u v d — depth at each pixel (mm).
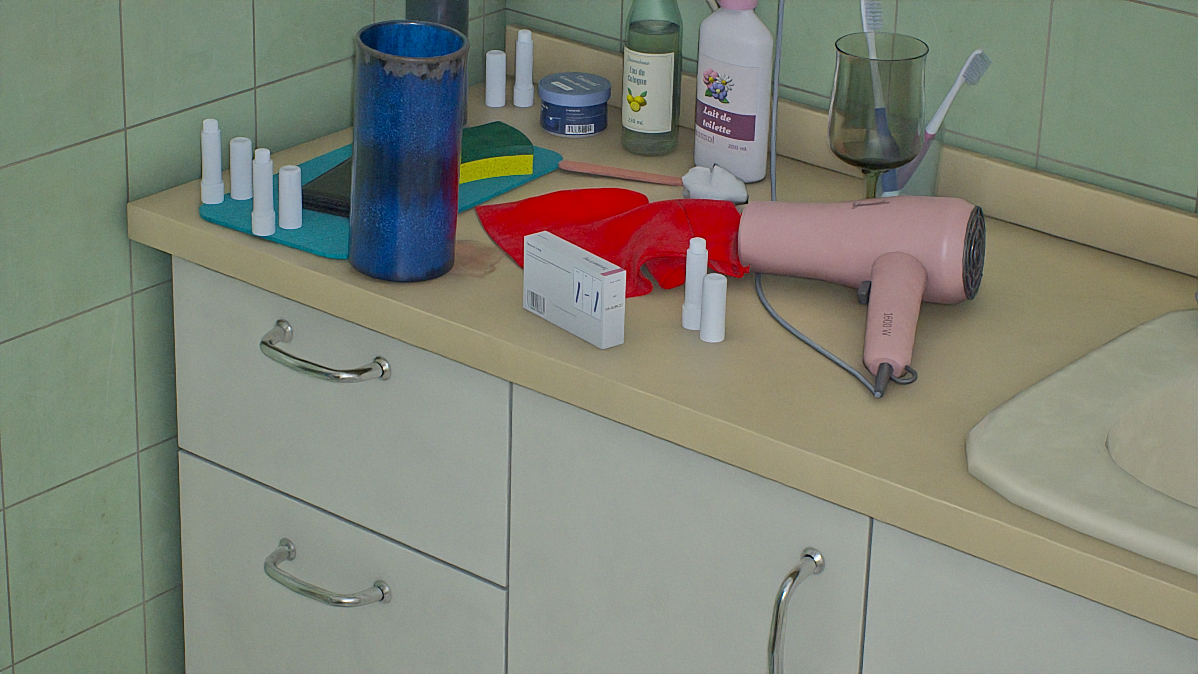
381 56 2192
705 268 2189
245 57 2497
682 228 2306
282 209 2357
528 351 2162
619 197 2414
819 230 2251
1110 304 2275
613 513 2208
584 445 2207
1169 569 1866
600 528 2222
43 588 2485
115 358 2475
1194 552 1861
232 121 2506
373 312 2260
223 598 2555
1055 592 1957
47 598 2492
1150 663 1923
